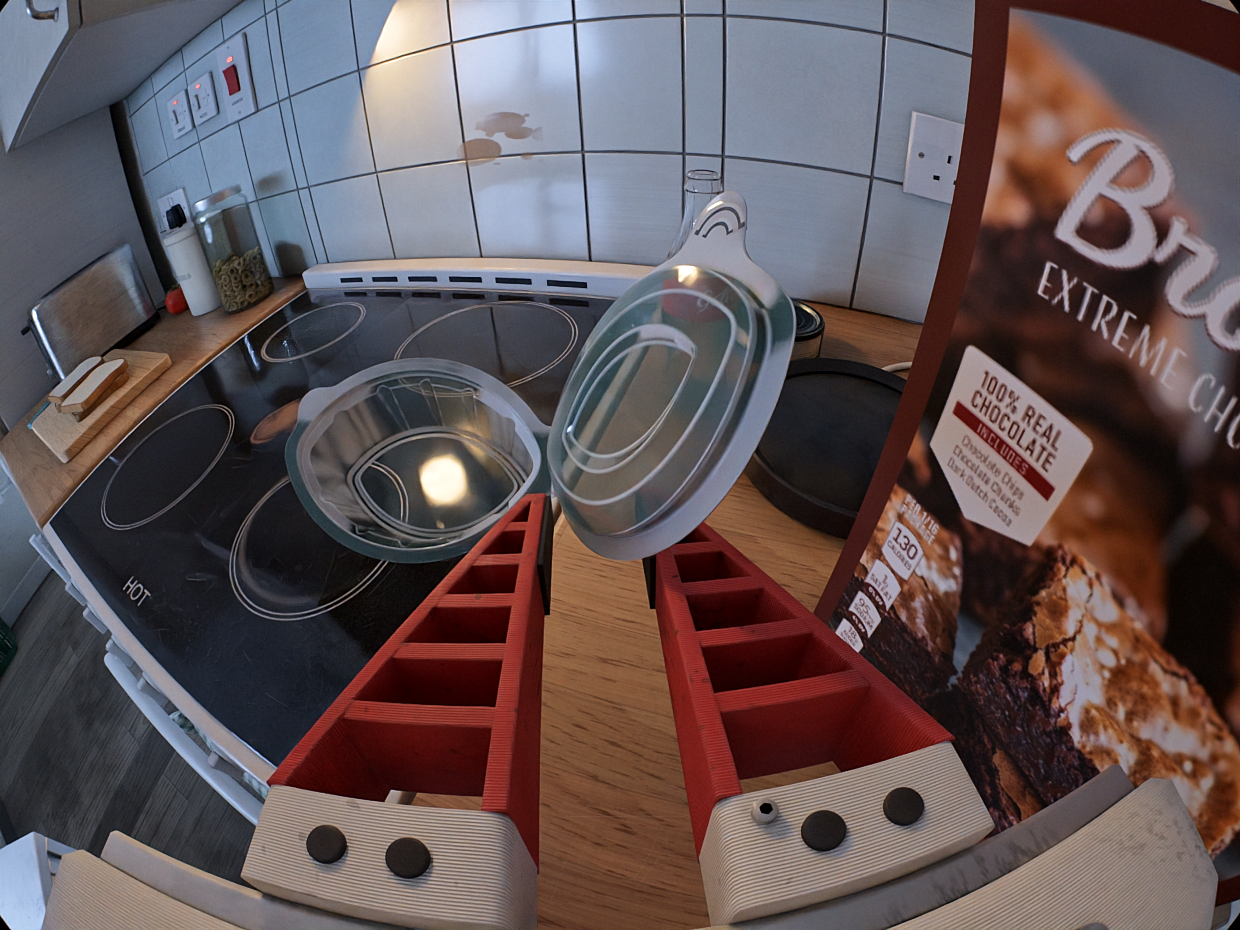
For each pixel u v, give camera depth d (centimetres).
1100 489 8.2
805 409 36.0
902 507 15.5
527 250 59.6
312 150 56.2
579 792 19.4
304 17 41.2
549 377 44.0
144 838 67.1
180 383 51.2
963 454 12.4
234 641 24.8
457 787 5.8
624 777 19.9
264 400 45.0
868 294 49.9
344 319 57.5
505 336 50.1
